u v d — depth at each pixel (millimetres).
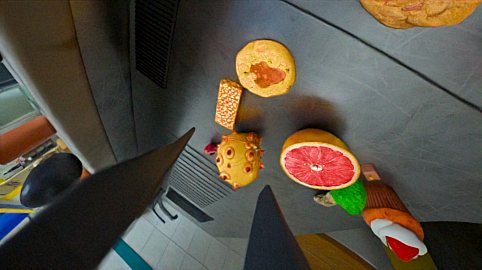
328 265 667
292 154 182
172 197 896
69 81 108
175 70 289
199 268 759
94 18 226
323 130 191
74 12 194
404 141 168
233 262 828
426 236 638
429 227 643
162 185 763
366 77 161
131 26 294
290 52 186
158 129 438
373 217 175
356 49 155
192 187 544
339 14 150
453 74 125
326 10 153
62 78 101
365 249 573
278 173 293
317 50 172
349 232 608
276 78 184
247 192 383
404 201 202
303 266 51
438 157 157
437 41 122
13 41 67
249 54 186
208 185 472
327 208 282
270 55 176
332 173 170
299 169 186
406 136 165
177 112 349
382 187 199
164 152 61
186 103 318
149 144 537
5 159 125
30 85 84
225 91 237
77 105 124
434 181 170
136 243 750
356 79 167
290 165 190
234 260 837
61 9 82
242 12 191
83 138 147
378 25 139
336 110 191
